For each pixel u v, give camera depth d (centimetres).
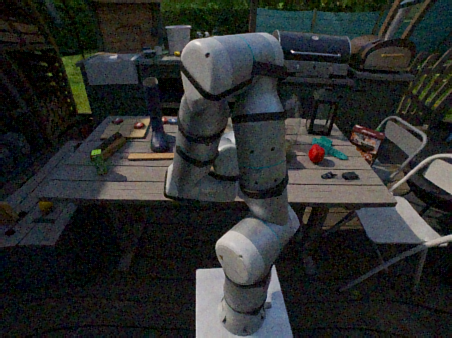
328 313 126.6
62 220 119.1
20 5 259.2
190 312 127.1
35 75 279.8
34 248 109.7
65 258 115.3
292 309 129.0
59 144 269.6
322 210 129.2
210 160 56.8
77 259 126.2
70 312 123.8
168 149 120.8
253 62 38.5
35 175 149.0
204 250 159.5
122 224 136.2
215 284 85.5
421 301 134.3
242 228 53.2
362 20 851.4
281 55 43.2
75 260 124.2
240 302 61.5
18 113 218.2
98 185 98.4
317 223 135.5
